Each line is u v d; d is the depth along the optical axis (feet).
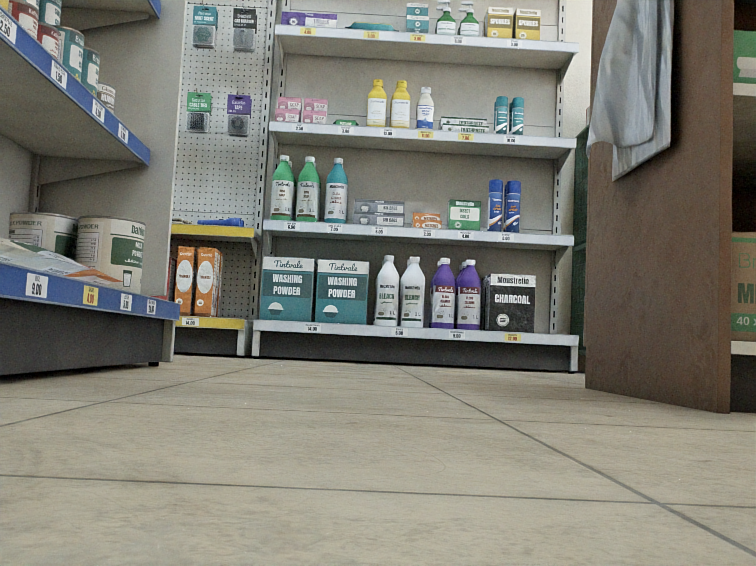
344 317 8.991
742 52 3.586
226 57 10.144
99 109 4.512
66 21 5.654
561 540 0.918
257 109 10.100
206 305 8.936
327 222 9.410
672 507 1.156
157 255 5.602
